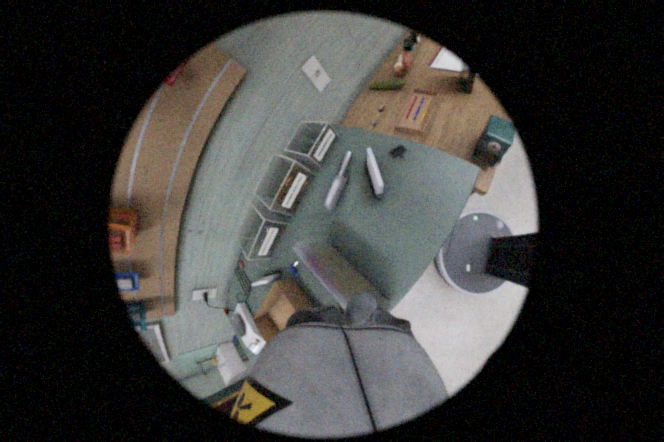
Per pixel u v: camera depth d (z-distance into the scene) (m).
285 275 0.395
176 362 0.530
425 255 0.219
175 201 0.285
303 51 0.284
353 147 0.331
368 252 0.278
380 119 0.442
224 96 0.240
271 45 0.227
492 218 0.517
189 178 0.288
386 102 0.434
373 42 0.373
